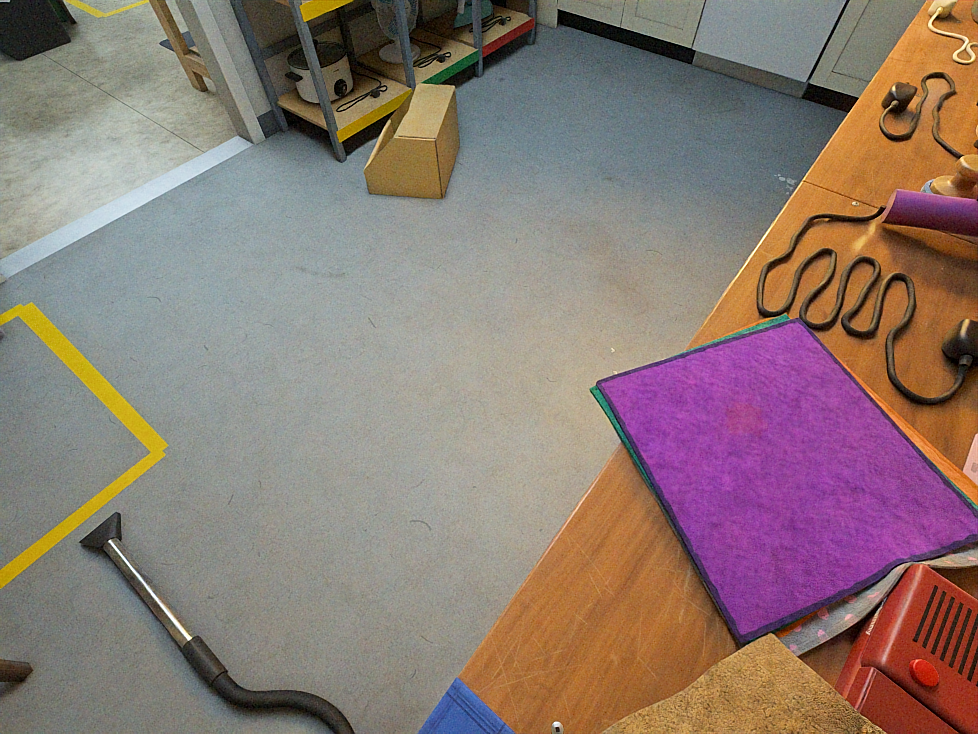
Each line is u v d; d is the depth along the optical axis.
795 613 0.335
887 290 0.519
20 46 2.741
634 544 0.373
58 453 1.395
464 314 1.678
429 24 2.678
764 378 0.443
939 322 0.493
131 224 1.959
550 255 1.839
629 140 2.271
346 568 1.212
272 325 1.657
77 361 1.577
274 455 1.386
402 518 1.282
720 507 0.377
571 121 2.367
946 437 0.421
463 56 2.461
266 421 1.448
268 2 2.021
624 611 0.347
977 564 0.349
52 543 1.252
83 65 2.735
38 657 1.109
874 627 0.322
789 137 2.274
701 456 0.401
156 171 2.162
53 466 1.372
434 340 1.615
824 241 0.562
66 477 1.353
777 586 0.345
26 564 1.223
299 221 1.962
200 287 1.759
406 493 1.320
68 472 1.362
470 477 1.344
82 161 2.210
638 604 0.349
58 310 1.702
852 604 0.340
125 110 2.458
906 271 0.534
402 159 1.902
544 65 2.692
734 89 2.528
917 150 0.663
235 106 2.137
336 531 1.264
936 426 0.427
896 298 0.512
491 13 2.722
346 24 2.300
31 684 1.080
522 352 1.584
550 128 2.333
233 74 2.042
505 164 2.171
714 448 0.405
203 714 1.047
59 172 2.163
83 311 1.699
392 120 2.189
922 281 0.526
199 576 1.204
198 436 1.422
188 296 1.735
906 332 0.486
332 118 2.030
